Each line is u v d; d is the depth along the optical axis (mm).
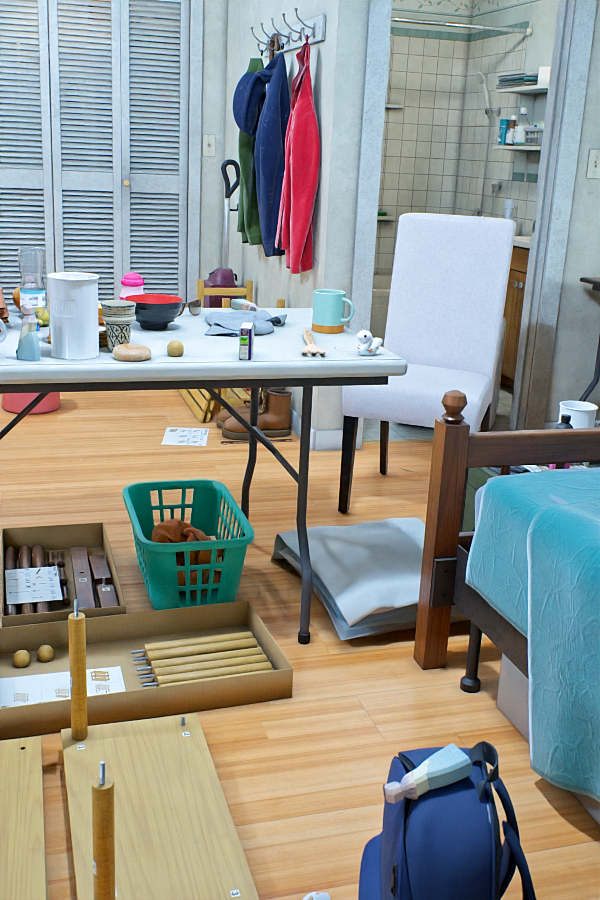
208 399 4385
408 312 3522
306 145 3820
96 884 1426
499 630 2090
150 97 5318
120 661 2325
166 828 1703
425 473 3829
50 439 4027
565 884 1682
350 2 3563
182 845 1664
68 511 3257
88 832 1684
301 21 3756
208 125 5417
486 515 2140
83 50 5158
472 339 3452
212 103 5388
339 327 2548
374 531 2782
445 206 6778
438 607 2318
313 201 3853
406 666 2375
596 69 3911
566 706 1802
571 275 4159
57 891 1611
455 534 2270
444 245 3466
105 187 5383
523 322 4282
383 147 6528
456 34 6440
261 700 2189
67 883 1629
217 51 5314
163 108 5360
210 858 1637
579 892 1665
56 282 2053
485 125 6305
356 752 2024
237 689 2159
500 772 1981
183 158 5454
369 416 3217
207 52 5301
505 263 3408
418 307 3508
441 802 1229
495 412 4428
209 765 1882
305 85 3787
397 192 6650
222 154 5486
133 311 2173
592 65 3902
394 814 1258
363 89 3671
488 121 6130
